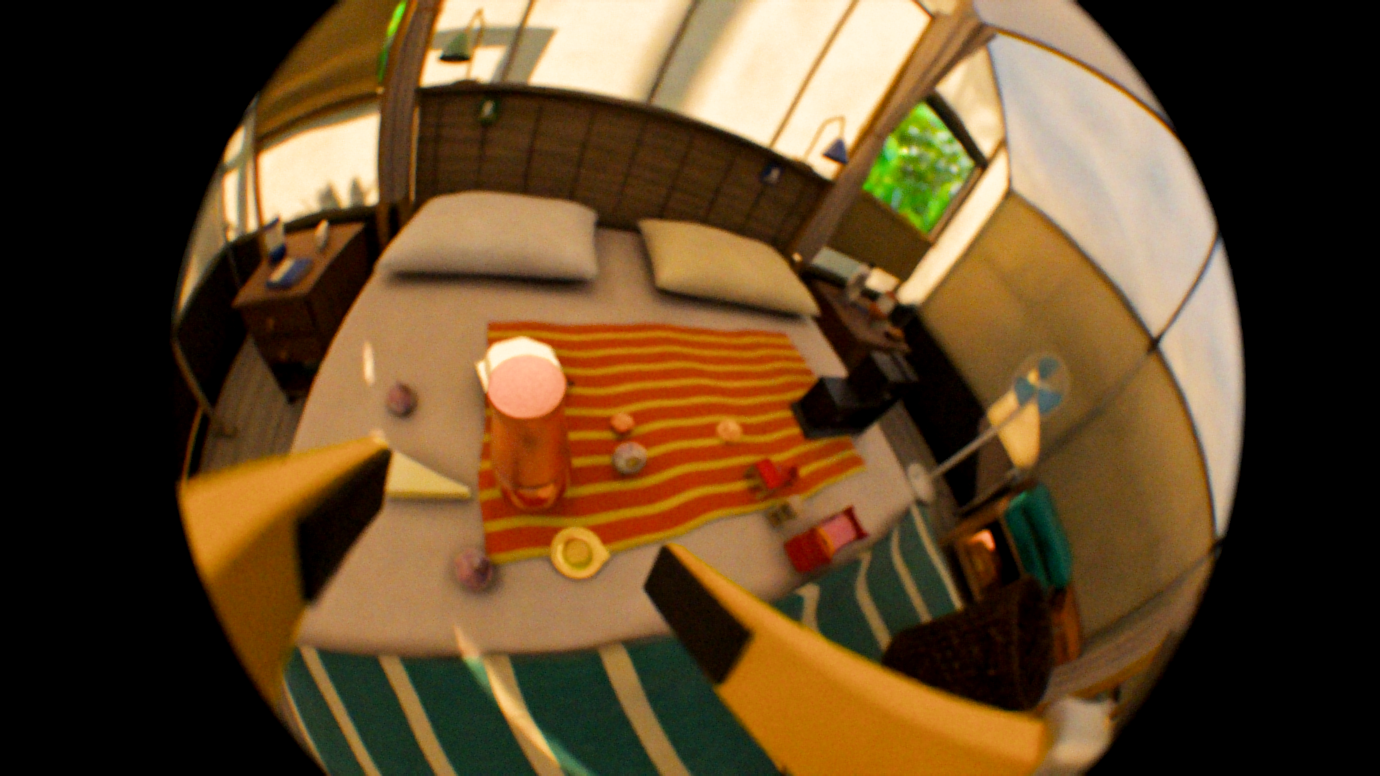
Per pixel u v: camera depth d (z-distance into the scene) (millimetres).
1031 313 1342
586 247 757
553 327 682
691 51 694
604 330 738
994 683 216
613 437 580
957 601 603
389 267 513
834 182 1097
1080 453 1037
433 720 170
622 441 582
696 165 982
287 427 541
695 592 54
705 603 51
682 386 724
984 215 1512
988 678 232
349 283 628
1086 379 1022
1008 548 1384
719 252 945
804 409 803
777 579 523
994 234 1505
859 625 501
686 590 56
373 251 812
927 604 579
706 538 529
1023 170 1063
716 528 548
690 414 684
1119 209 464
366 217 692
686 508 548
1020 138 884
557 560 408
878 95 882
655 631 400
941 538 1443
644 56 677
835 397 722
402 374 458
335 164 440
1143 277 492
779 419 779
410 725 141
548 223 716
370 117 412
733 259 952
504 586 355
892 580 595
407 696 170
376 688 145
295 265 379
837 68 786
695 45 677
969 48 418
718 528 549
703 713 329
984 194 1373
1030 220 1228
